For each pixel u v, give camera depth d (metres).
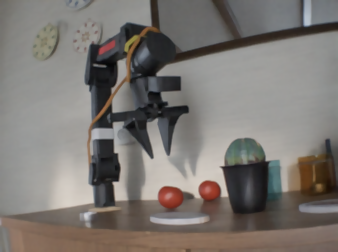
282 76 0.806
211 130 0.890
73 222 0.540
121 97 1.056
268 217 0.432
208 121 0.897
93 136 0.737
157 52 0.473
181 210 0.629
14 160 1.328
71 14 1.246
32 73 1.327
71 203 1.120
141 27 0.543
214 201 0.738
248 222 0.416
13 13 1.524
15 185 1.310
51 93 1.239
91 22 1.142
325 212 0.384
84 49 1.140
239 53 0.872
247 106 0.846
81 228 0.486
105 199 0.718
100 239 0.464
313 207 0.403
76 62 1.186
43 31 1.294
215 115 0.889
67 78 1.200
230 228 0.391
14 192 1.311
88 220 0.548
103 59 0.699
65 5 1.242
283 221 0.384
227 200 0.728
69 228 0.498
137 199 0.983
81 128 1.131
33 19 1.395
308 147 0.754
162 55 0.477
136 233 0.434
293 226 0.343
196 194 0.891
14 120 1.358
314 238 0.319
